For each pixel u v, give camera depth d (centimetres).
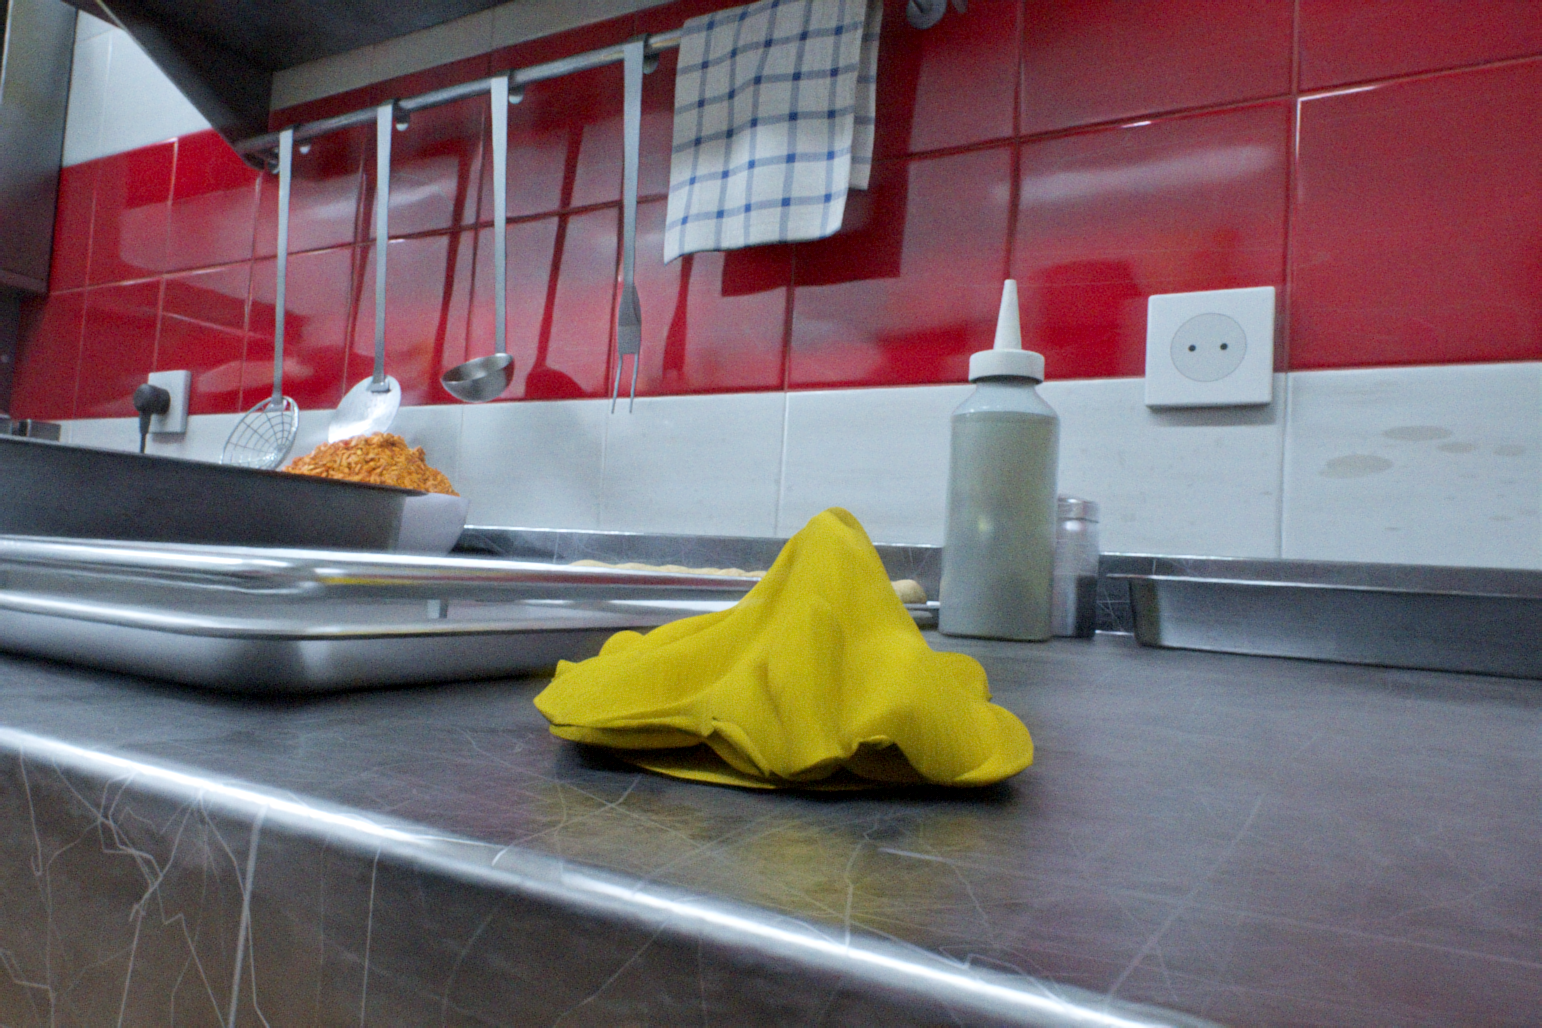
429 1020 9.7
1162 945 8.1
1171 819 12.7
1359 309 67.6
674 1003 8.4
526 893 9.3
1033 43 80.1
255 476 49.7
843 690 13.2
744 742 12.3
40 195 150.8
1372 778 16.7
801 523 86.8
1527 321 63.0
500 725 16.7
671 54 97.9
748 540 87.0
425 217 113.2
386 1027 10.0
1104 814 12.7
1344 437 67.4
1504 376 63.4
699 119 88.2
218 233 132.4
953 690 13.6
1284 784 15.7
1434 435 64.9
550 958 9.0
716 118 87.2
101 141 149.0
